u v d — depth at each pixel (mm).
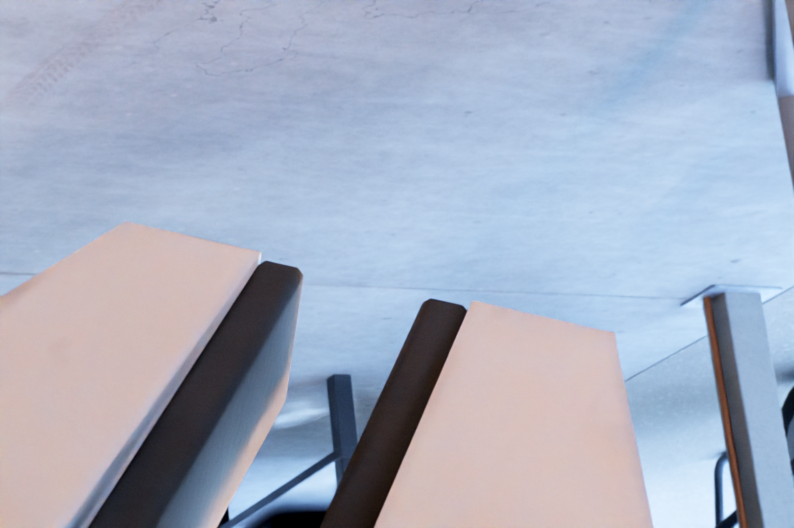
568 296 3478
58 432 70
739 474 3444
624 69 2581
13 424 70
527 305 3503
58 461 69
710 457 4815
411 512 69
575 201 3029
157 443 73
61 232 2933
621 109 2707
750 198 3096
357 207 2959
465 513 70
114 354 76
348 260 3180
